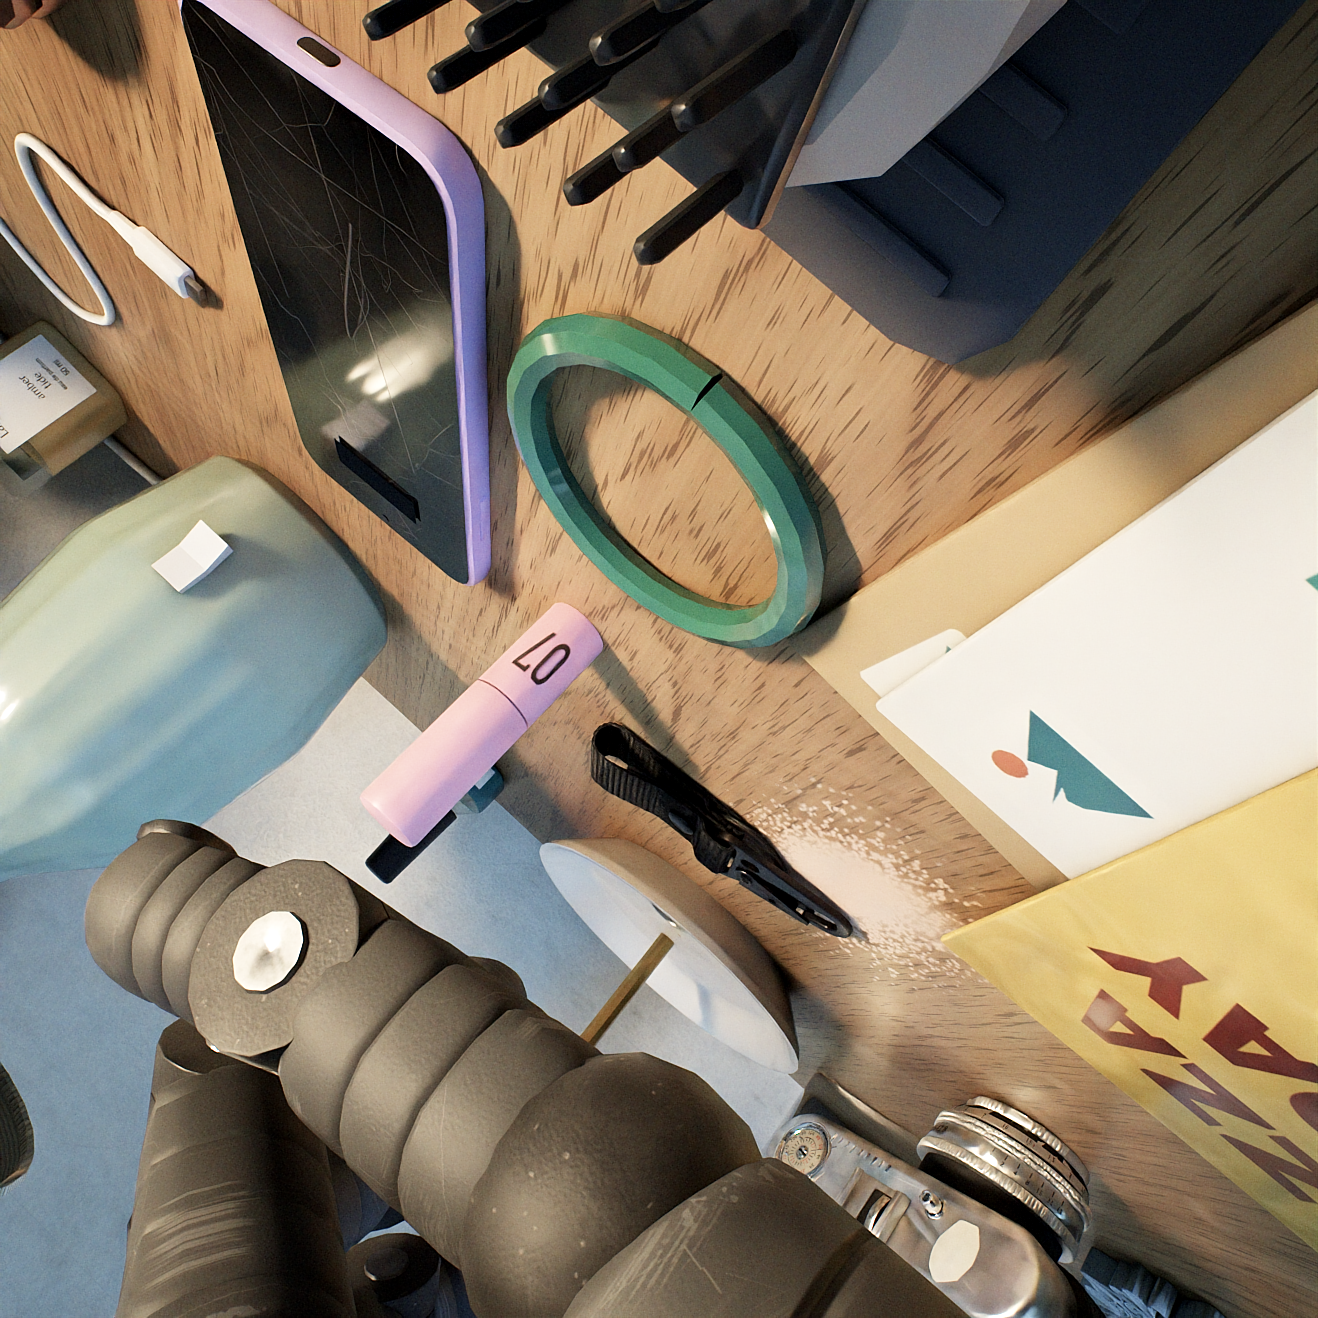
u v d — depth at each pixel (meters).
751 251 0.141
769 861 0.290
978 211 0.108
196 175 0.241
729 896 0.360
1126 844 0.171
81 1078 0.457
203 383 0.352
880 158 0.088
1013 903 0.222
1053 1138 0.305
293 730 0.371
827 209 0.121
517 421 0.202
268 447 0.353
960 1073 0.326
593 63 0.079
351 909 0.083
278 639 0.352
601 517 0.222
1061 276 0.109
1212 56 0.085
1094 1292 0.369
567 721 0.345
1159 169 0.097
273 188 0.202
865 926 0.289
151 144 0.246
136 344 0.373
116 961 0.092
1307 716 0.126
